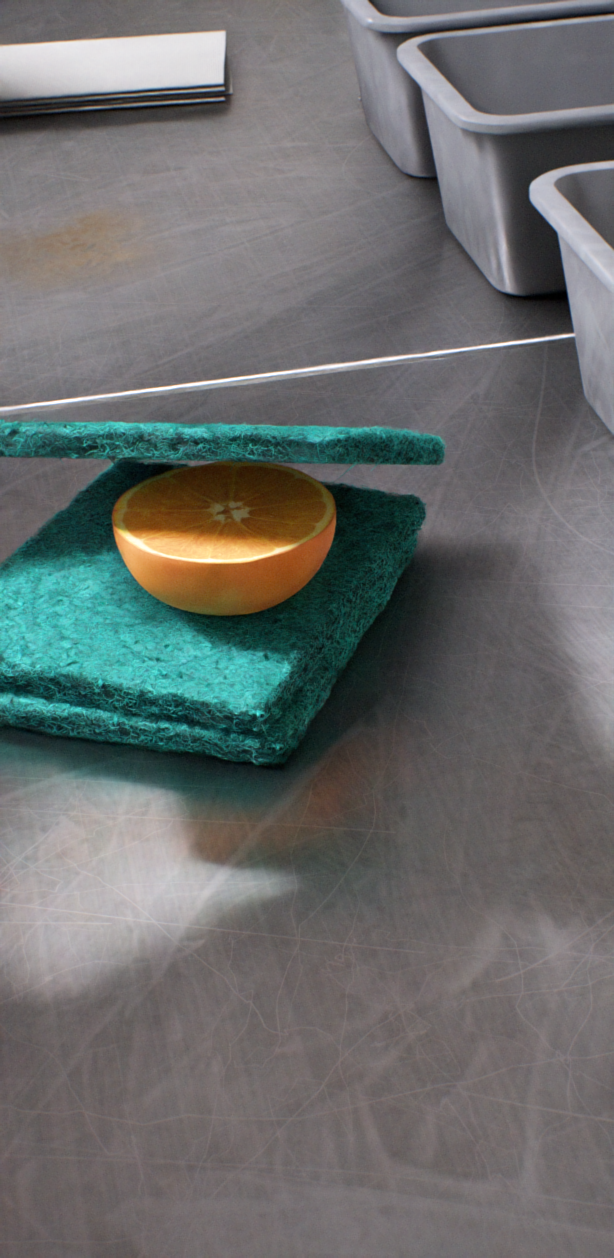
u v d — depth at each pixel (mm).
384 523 725
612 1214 470
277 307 968
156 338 944
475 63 1031
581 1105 501
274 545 647
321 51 1361
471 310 951
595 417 842
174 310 973
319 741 647
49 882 591
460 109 915
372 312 956
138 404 881
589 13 1067
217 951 560
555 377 879
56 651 661
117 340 945
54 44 1370
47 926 574
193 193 1121
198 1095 512
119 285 1006
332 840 601
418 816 609
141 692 642
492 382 879
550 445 822
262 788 626
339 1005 538
